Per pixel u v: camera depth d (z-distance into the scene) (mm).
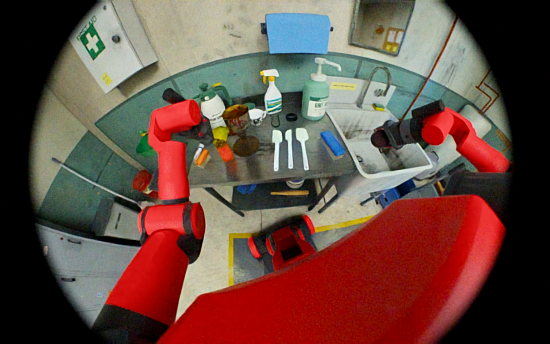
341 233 1091
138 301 56
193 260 181
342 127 880
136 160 1174
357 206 1217
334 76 650
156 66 474
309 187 1091
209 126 437
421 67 444
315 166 523
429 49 315
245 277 944
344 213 1198
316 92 541
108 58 236
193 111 253
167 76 548
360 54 504
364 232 65
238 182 517
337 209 1231
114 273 490
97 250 428
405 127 274
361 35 400
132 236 854
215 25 382
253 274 958
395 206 69
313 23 326
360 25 355
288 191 1017
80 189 525
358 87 679
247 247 1104
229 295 52
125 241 934
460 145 129
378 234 57
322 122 682
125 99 564
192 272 957
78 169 517
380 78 609
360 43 436
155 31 313
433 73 438
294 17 315
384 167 835
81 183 543
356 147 966
